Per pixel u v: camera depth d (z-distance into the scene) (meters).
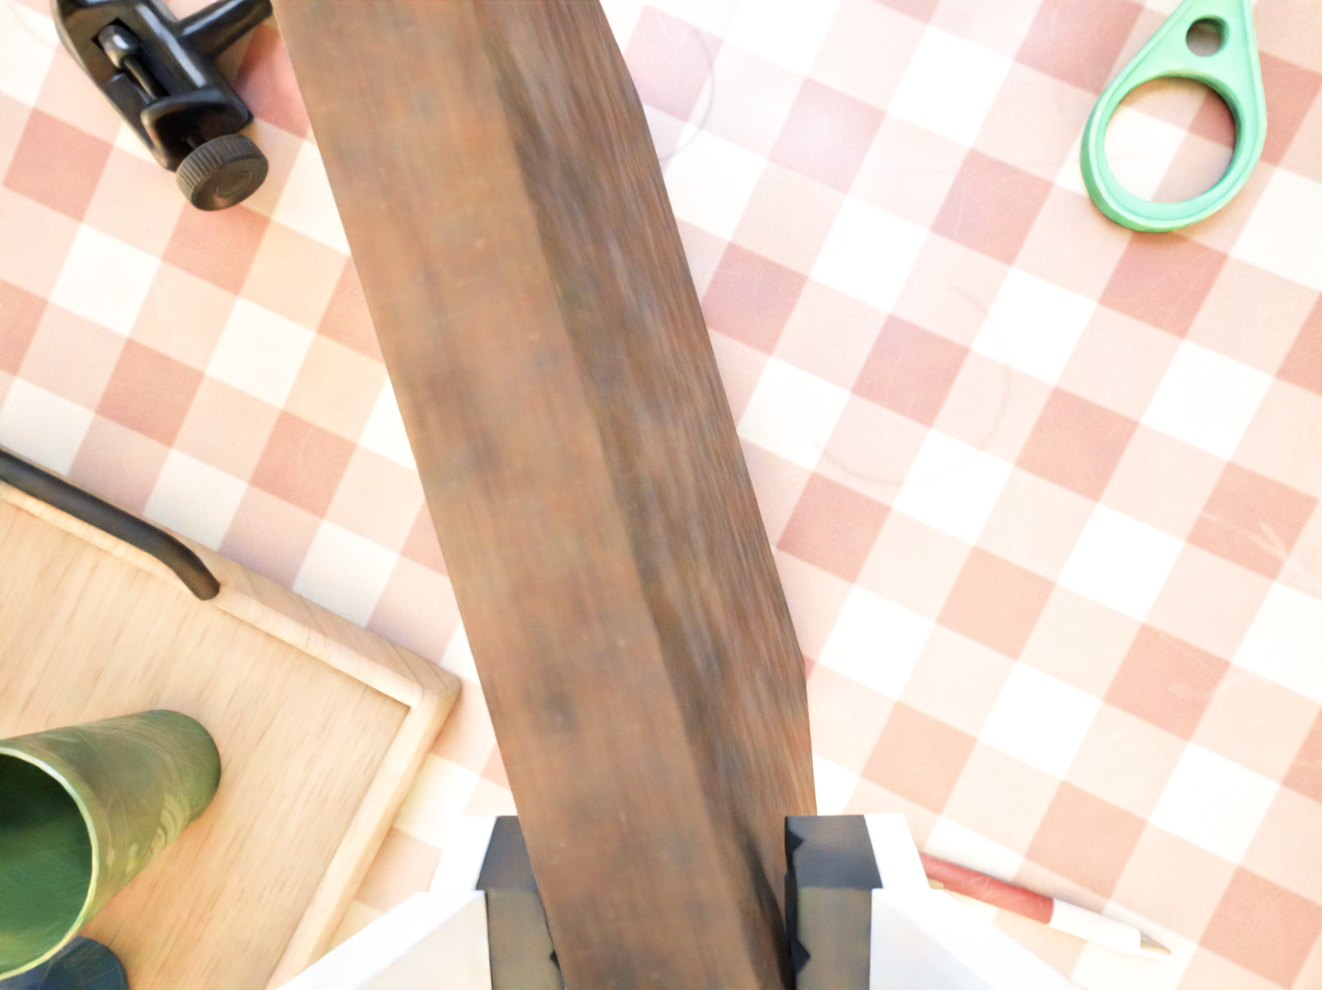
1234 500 0.435
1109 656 0.442
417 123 0.113
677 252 0.385
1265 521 0.435
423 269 0.114
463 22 0.112
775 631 0.313
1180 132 0.431
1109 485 0.439
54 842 0.441
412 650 0.467
